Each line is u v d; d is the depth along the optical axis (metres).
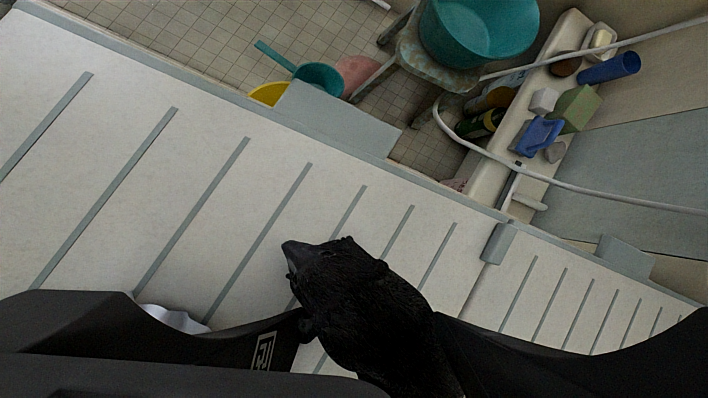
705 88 0.458
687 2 0.533
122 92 0.137
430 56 0.555
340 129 0.174
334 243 0.165
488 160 0.549
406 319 0.098
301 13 0.718
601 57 0.617
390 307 0.096
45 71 0.128
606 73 0.561
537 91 0.565
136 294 0.141
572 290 0.243
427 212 0.194
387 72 0.585
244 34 0.677
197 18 0.644
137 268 0.141
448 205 0.200
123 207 0.138
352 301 0.087
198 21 0.645
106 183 0.136
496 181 0.552
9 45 0.123
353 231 0.177
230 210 0.154
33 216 0.128
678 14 0.558
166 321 0.136
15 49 0.124
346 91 0.762
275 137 0.160
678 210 0.343
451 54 0.506
